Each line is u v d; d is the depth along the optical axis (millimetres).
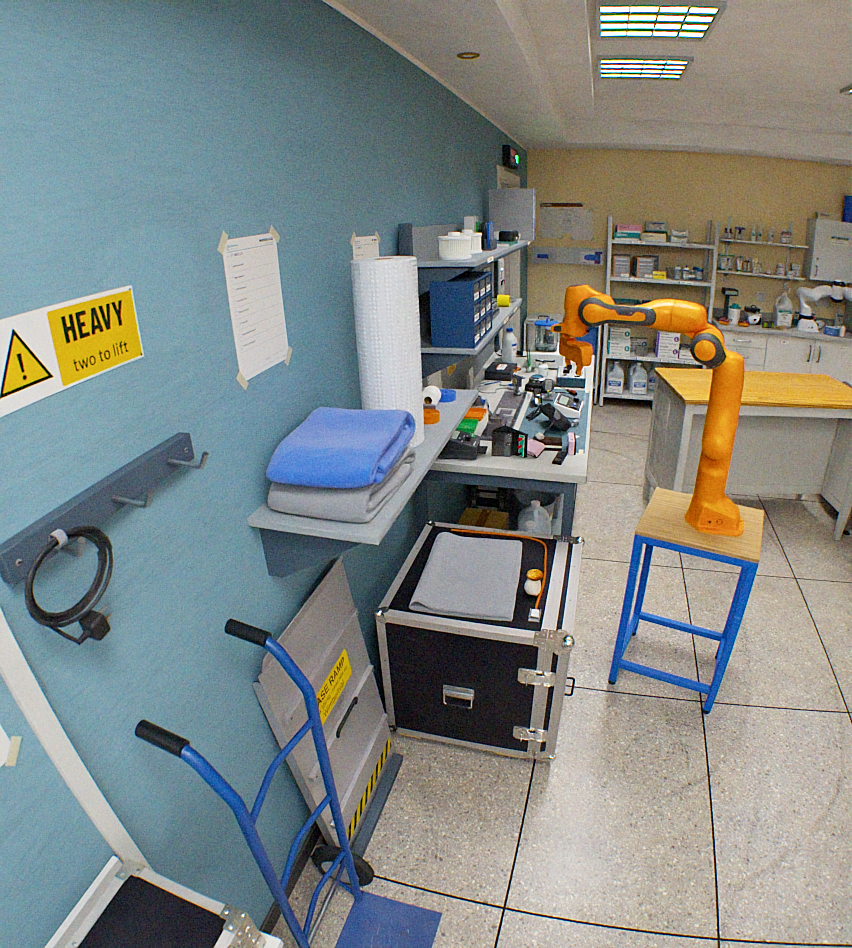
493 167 3560
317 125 1332
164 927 655
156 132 825
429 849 1651
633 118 4173
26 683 672
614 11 2231
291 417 1392
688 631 2363
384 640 1831
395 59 1763
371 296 1371
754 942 1233
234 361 1139
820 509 3443
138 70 754
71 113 657
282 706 1351
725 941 1255
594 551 3202
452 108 2503
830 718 1932
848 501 2962
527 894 1485
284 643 1381
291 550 1288
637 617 2454
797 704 2030
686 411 2869
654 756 1914
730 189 4652
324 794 1512
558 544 2102
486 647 1718
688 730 2002
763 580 2817
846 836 1467
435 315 2067
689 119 3997
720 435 1743
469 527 2246
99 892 775
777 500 3597
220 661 1166
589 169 4981
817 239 4364
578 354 1965
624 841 1615
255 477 1259
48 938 672
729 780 1767
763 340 4612
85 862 770
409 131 1977
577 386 3042
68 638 704
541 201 5245
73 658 775
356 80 1503
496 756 1987
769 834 1543
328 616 1602
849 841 1448
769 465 3250
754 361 4713
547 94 2778
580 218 5204
